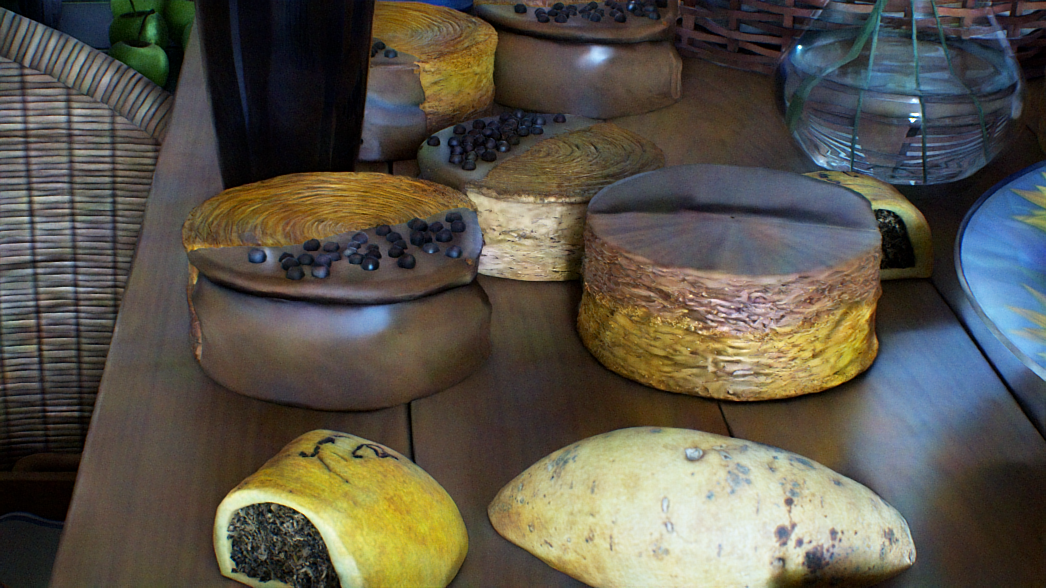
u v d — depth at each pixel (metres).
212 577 0.520
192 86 0.923
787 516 0.485
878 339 0.680
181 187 0.796
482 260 0.718
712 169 0.698
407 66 0.820
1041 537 0.556
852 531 0.489
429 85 0.826
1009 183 0.710
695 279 0.613
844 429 0.615
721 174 0.693
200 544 0.536
